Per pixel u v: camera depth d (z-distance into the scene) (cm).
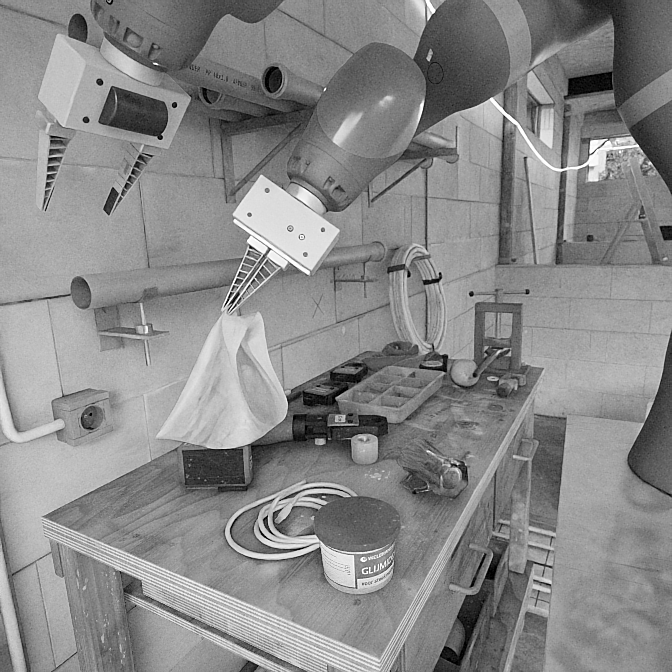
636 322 302.9
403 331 177.7
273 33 119.1
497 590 139.5
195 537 71.3
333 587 60.4
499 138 322.3
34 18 72.4
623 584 54.4
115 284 73.6
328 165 61.4
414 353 154.8
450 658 124.3
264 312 124.0
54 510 79.8
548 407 338.4
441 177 230.6
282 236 63.6
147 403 95.0
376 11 163.5
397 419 108.3
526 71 67.1
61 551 78.2
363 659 51.2
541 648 156.8
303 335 140.1
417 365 142.1
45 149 49.0
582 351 321.0
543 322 328.9
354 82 60.5
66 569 78.6
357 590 59.0
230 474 82.7
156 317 95.3
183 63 47.7
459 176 254.3
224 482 82.9
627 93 67.7
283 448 99.2
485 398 122.9
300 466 91.4
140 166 58.7
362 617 55.6
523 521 151.5
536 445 121.7
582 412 328.5
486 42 61.6
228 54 106.7
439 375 129.3
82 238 81.3
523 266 327.9
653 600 51.9
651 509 68.0
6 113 70.1
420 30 196.5
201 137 101.8
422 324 222.9
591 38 454.1
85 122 47.5
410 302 208.4
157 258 94.5
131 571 68.8
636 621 49.3
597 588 53.9
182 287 85.0
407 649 61.0
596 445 87.7
